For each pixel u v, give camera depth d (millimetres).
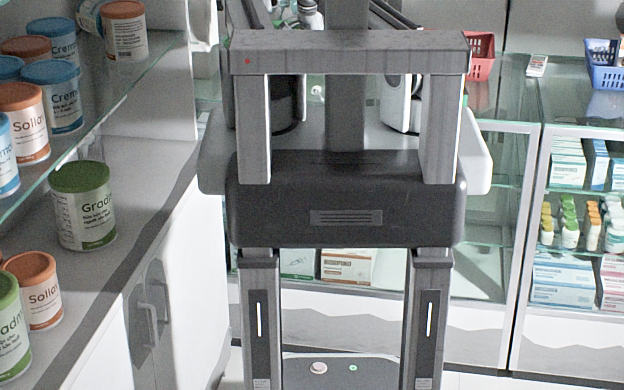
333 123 1617
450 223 1598
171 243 1962
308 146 1690
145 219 1918
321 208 1578
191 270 2141
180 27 2122
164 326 1963
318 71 1443
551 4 3780
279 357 1749
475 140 1718
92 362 1560
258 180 1553
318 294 2605
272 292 1661
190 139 2277
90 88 2225
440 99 1476
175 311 2038
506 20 3974
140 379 1830
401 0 3888
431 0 3864
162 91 2220
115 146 2251
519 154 2605
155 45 2158
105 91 2250
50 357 1499
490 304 2511
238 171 1546
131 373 1771
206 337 2341
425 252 1636
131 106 2258
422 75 1670
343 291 2581
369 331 2642
